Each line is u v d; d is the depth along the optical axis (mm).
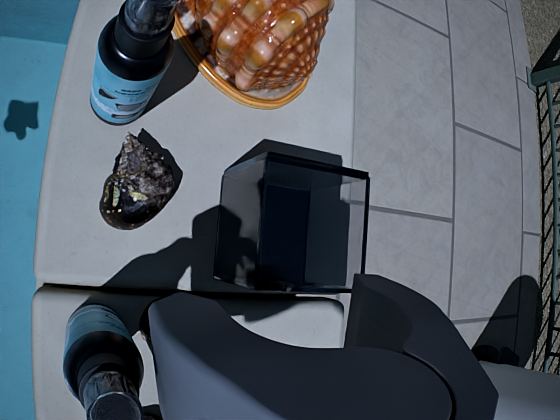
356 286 195
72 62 253
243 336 129
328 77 351
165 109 284
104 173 263
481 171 1256
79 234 254
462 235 1196
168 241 282
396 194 1074
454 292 1172
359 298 186
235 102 309
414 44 1141
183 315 146
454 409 101
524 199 1379
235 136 308
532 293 1391
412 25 1144
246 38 244
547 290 1455
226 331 132
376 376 112
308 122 339
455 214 1184
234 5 238
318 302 341
